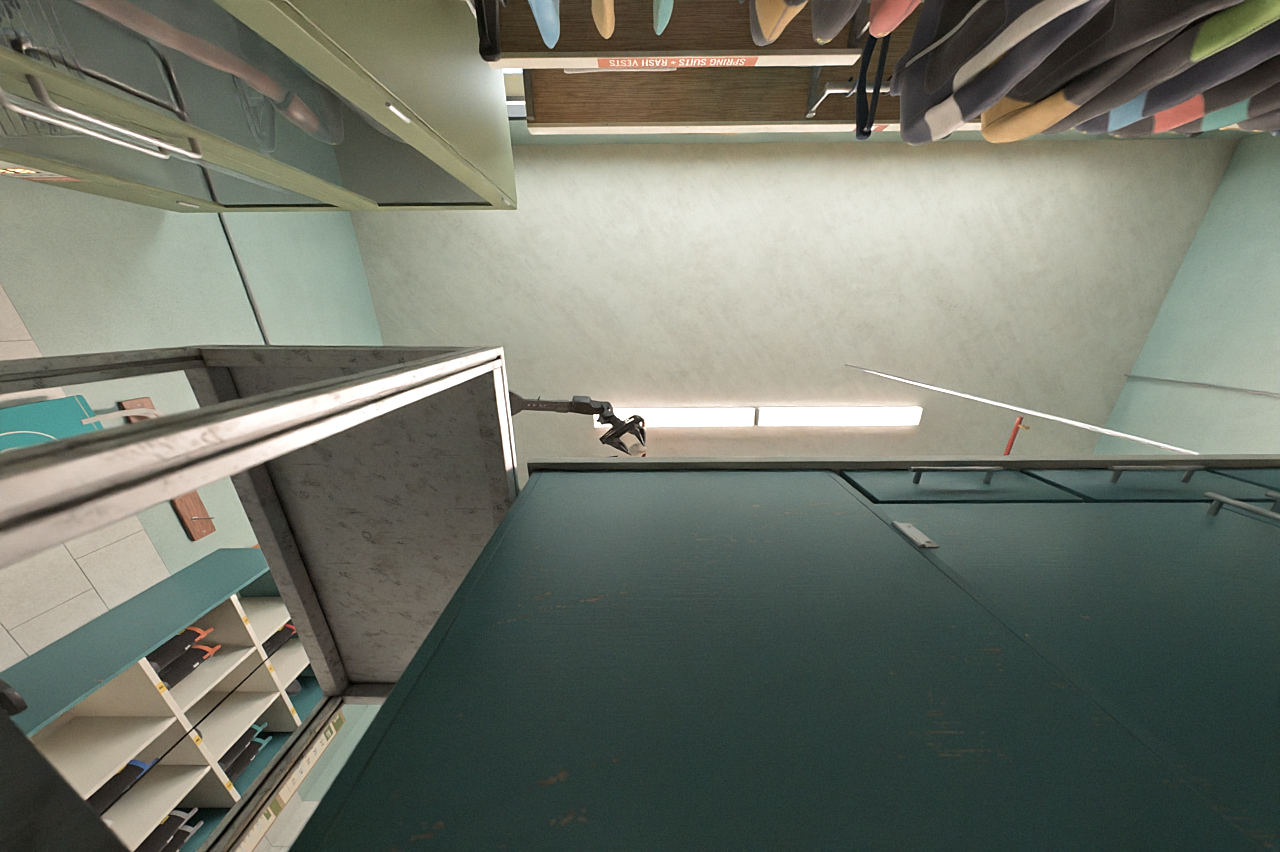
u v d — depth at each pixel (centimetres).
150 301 156.2
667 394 312.6
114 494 17.5
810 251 273.2
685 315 289.7
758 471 81.8
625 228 268.1
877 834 25.1
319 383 32.9
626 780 28.1
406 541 81.4
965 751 29.8
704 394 312.5
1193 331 269.8
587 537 58.4
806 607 44.3
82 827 23.1
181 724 135.0
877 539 57.4
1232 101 98.8
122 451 17.7
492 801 27.0
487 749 30.2
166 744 139.2
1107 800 26.8
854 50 107.8
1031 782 27.8
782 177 256.6
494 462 70.2
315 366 63.7
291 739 84.5
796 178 256.8
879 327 292.5
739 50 107.9
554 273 279.1
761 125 149.1
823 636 40.4
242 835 70.7
